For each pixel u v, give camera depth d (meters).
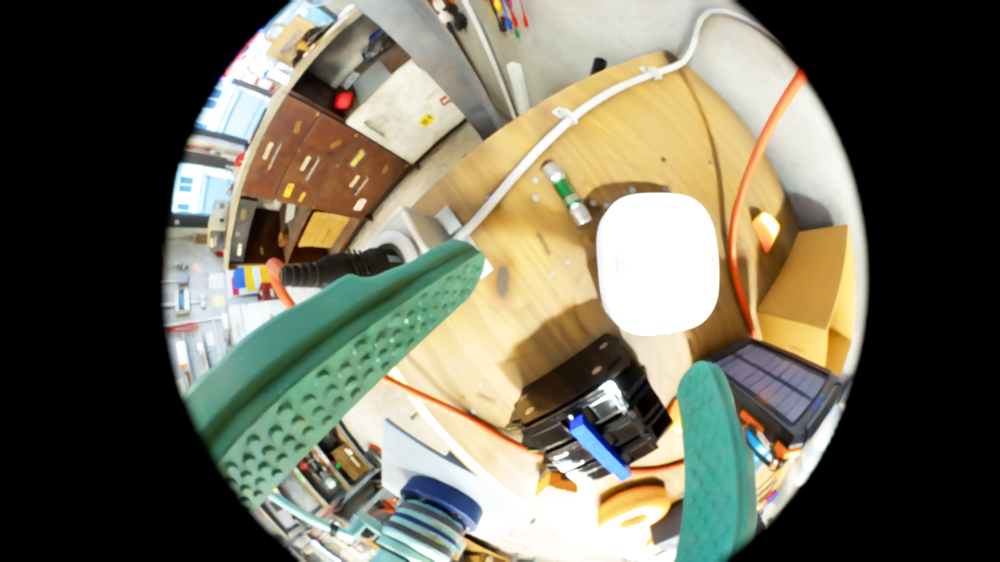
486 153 0.173
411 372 0.197
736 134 0.115
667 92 0.132
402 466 0.302
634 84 0.138
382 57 0.516
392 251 0.132
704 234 0.109
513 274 0.172
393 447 0.301
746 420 0.057
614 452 0.090
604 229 0.124
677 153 0.138
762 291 0.120
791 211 0.099
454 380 0.186
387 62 0.505
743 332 0.127
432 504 0.239
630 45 0.162
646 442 0.092
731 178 0.125
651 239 0.118
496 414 0.179
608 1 0.100
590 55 0.245
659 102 0.136
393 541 0.121
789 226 0.102
